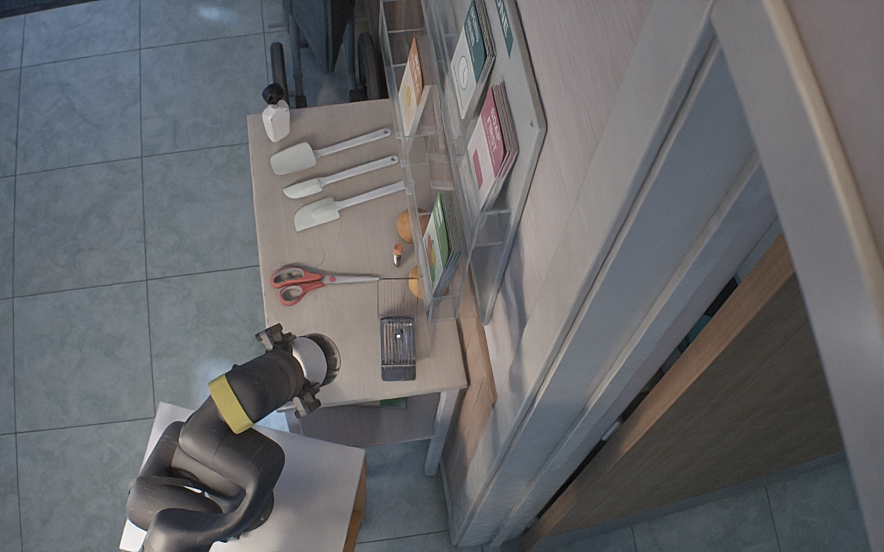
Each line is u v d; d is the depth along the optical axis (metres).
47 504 2.525
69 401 2.641
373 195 2.041
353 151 2.087
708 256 0.950
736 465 2.099
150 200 2.895
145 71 3.070
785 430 1.845
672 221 0.893
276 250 1.988
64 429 2.610
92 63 3.071
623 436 1.563
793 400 1.572
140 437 2.620
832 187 0.499
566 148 1.068
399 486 2.624
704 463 1.928
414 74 1.648
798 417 1.748
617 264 0.965
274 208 2.023
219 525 1.302
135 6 3.168
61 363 2.681
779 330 1.125
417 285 1.918
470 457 2.052
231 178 2.941
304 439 1.973
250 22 3.168
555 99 1.085
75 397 2.647
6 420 2.604
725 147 0.778
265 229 2.004
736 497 2.671
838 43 0.496
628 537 2.610
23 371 2.663
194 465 1.627
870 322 0.476
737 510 2.657
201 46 3.119
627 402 1.462
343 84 3.096
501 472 1.764
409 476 2.636
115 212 2.872
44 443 2.589
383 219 2.031
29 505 2.519
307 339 1.587
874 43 0.462
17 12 3.132
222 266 2.830
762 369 1.289
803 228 0.537
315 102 3.063
